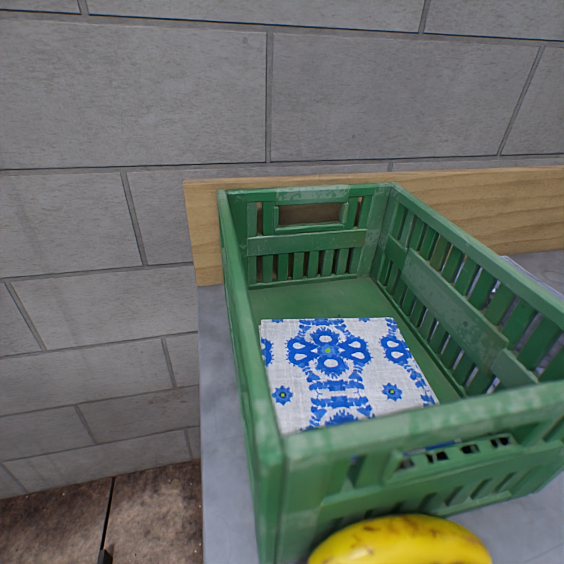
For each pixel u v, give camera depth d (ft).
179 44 1.552
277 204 1.686
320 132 1.930
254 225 1.735
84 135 1.678
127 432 3.150
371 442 0.628
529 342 1.081
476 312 1.281
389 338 1.675
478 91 1.997
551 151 2.367
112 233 2.002
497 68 1.943
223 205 1.466
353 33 1.681
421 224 1.572
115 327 2.411
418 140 2.094
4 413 2.657
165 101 1.671
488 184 2.079
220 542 1.008
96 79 1.558
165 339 2.583
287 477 0.641
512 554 1.011
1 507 3.264
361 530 0.816
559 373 0.994
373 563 0.771
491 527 1.066
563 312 0.960
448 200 2.082
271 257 1.875
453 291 1.391
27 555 2.973
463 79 1.936
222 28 1.553
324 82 1.782
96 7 1.417
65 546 3.036
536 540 1.043
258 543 0.914
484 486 1.004
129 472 3.556
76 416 2.865
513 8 1.778
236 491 1.124
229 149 1.872
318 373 1.481
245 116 1.792
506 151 2.284
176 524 3.204
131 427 3.120
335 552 0.788
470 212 2.177
